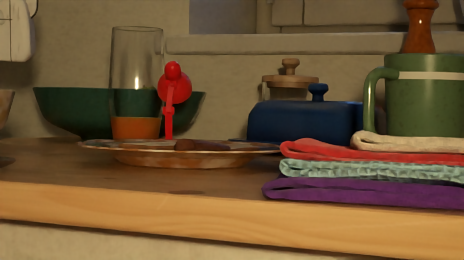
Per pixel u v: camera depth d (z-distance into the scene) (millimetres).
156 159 678
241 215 483
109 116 1048
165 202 503
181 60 1299
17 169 646
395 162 482
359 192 469
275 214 474
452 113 689
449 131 690
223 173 659
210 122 1280
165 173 645
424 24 1021
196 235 496
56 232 589
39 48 1409
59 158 779
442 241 436
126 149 653
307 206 468
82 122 1062
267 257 524
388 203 463
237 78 1261
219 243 537
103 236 573
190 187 543
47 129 1405
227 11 1425
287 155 513
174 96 912
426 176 457
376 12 1423
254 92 1250
